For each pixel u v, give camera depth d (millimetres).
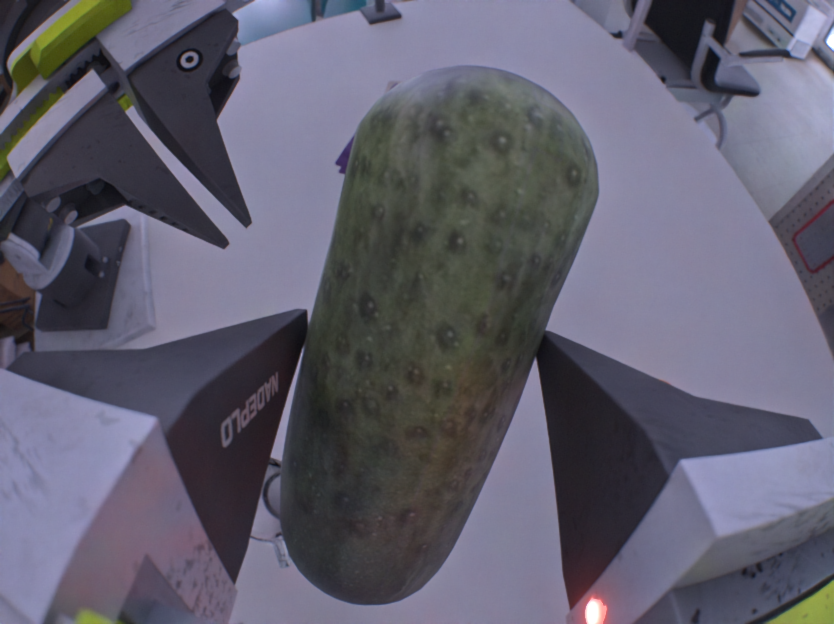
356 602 90
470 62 566
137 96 94
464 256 70
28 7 58
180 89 94
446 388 75
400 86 75
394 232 72
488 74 70
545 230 71
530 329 81
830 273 607
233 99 542
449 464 81
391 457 79
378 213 73
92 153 84
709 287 437
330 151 497
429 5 636
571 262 85
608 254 449
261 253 446
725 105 1301
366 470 80
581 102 540
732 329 417
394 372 76
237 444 59
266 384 72
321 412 83
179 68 92
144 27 85
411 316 74
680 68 1242
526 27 614
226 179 105
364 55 572
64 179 80
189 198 101
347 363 79
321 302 86
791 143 1828
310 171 486
